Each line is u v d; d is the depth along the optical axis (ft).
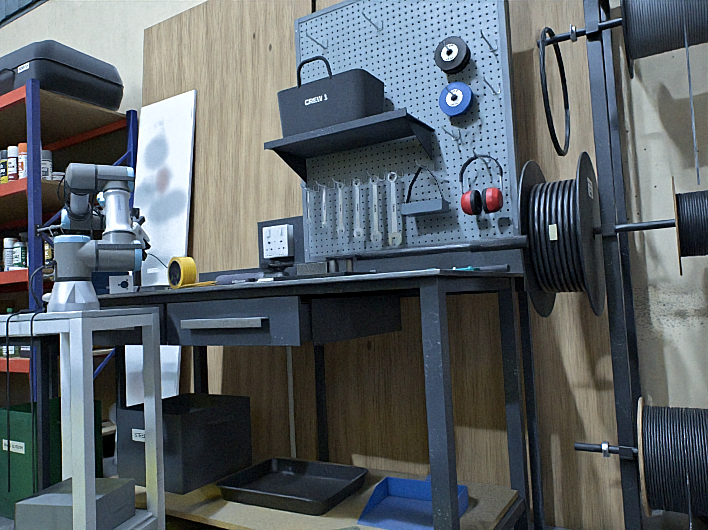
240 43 9.026
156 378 5.119
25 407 7.549
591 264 4.671
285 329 4.580
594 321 5.892
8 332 4.253
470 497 5.354
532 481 5.727
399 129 6.147
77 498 4.142
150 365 5.098
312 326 4.657
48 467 6.446
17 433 6.897
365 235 6.750
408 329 7.040
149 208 9.628
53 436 6.894
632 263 6.077
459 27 6.178
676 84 5.902
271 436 7.976
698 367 5.728
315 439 7.569
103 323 4.459
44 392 6.472
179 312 5.260
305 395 7.722
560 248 4.617
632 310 5.802
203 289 4.960
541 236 4.684
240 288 4.737
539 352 6.163
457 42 5.923
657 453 4.302
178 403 7.222
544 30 4.846
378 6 6.740
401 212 6.107
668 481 4.243
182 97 9.586
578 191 4.378
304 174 7.175
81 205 5.360
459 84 5.966
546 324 6.150
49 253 9.060
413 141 6.441
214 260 8.903
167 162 9.548
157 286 6.756
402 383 7.018
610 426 5.723
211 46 9.392
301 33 7.356
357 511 5.148
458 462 6.543
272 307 4.659
